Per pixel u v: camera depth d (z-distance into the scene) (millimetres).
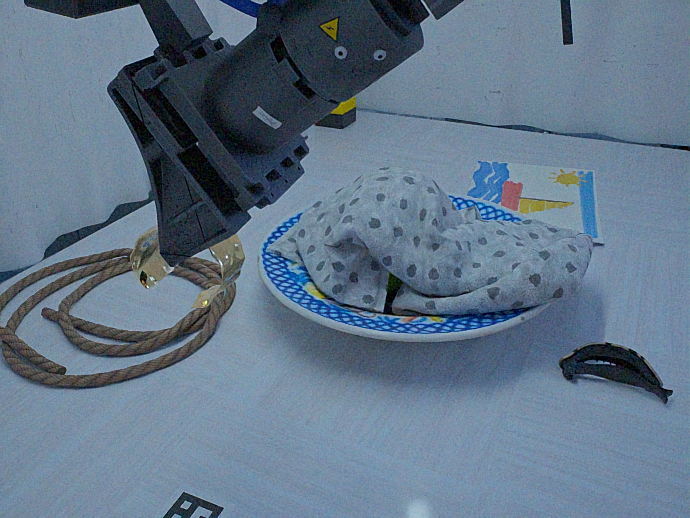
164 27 321
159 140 318
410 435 538
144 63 321
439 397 579
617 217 912
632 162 1110
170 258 385
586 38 1171
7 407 577
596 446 523
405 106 1394
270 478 499
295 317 699
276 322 691
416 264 614
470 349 642
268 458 517
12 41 762
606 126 1240
